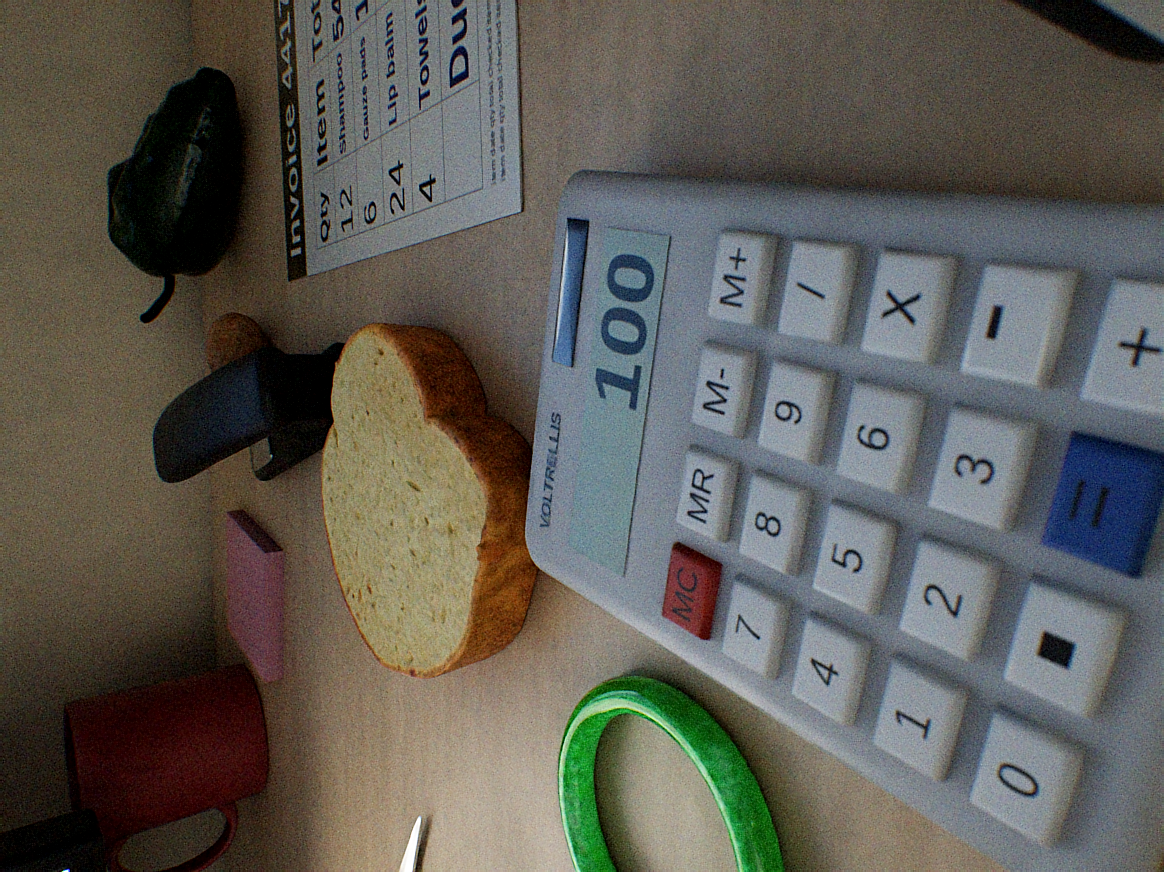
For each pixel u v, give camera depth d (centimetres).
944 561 12.8
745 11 17.2
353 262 34.2
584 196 18.8
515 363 25.1
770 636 15.5
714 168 18.2
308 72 36.7
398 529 27.6
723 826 19.4
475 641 24.6
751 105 17.3
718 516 16.2
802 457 14.6
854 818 16.4
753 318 15.2
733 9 17.5
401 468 27.0
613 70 20.7
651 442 17.8
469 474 23.5
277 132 40.9
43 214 49.4
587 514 19.6
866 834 16.2
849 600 14.2
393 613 28.3
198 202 43.6
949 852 14.8
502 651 26.9
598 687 21.4
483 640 24.8
